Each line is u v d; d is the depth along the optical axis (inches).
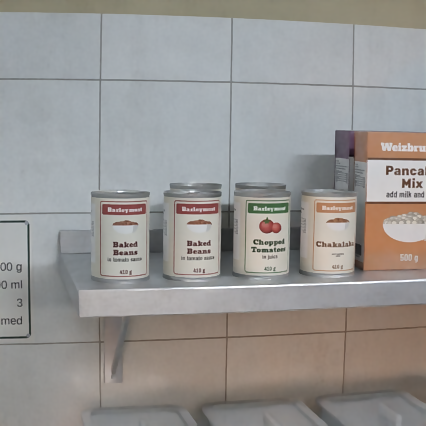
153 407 56.16
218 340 56.65
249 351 57.19
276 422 58.14
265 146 56.02
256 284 44.52
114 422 55.69
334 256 46.60
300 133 56.44
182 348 56.18
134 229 44.19
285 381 57.97
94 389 55.19
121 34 53.30
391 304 46.18
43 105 52.71
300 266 47.91
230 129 55.40
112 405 55.55
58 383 54.64
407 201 48.90
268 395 57.81
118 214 43.87
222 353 56.80
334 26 56.22
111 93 53.54
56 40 52.47
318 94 56.44
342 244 46.65
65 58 52.70
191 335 56.22
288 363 57.88
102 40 53.08
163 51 53.97
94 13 52.80
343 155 52.79
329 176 57.17
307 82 56.20
